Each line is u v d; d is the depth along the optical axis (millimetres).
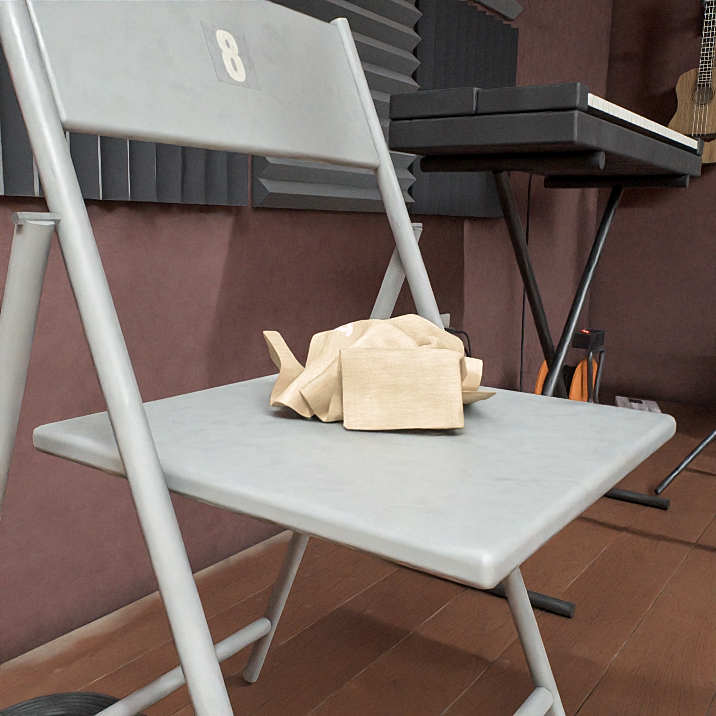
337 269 1598
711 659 1119
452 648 1131
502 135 1100
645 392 2842
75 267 462
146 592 1278
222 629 1167
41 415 1078
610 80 2766
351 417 560
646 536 1561
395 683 1041
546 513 414
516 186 2261
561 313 2690
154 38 565
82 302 462
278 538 1505
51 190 465
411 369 555
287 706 986
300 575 1351
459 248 2021
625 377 2876
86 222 471
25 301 465
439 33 1755
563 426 590
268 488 437
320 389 568
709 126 2515
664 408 2685
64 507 1128
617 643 1156
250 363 1417
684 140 1530
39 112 467
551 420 607
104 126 507
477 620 1213
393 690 1025
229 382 1378
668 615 1244
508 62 2034
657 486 1804
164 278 1228
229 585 1307
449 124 1145
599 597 1298
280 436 543
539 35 2262
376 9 1567
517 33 2059
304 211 1489
